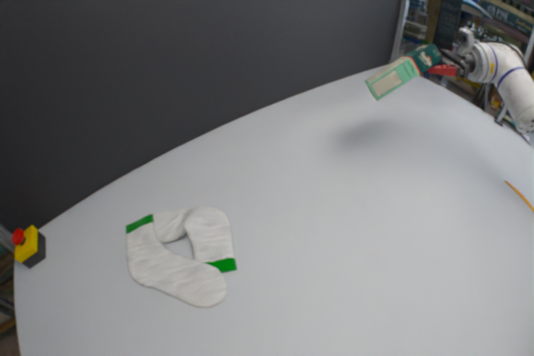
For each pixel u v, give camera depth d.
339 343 0.250
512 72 0.265
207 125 0.594
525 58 0.463
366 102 0.740
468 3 3.019
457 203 0.412
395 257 0.340
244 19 0.473
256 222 0.404
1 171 0.236
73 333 0.218
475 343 0.196
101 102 0.363
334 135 0.591
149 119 0.467
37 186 0.322
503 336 0.181
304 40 0.637
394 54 1.080
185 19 0.386
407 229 0.378
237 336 0.262
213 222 0.392
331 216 0.410
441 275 0.302
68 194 0.394
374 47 0.927
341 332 0.261
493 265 0.288
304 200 0.438
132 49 0.350
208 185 0.468
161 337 0.250
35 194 0.323
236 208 0.426
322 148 0.552
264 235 0.384
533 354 0.119
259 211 0.421
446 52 0.370
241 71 0.565
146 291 0.301
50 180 0.344
